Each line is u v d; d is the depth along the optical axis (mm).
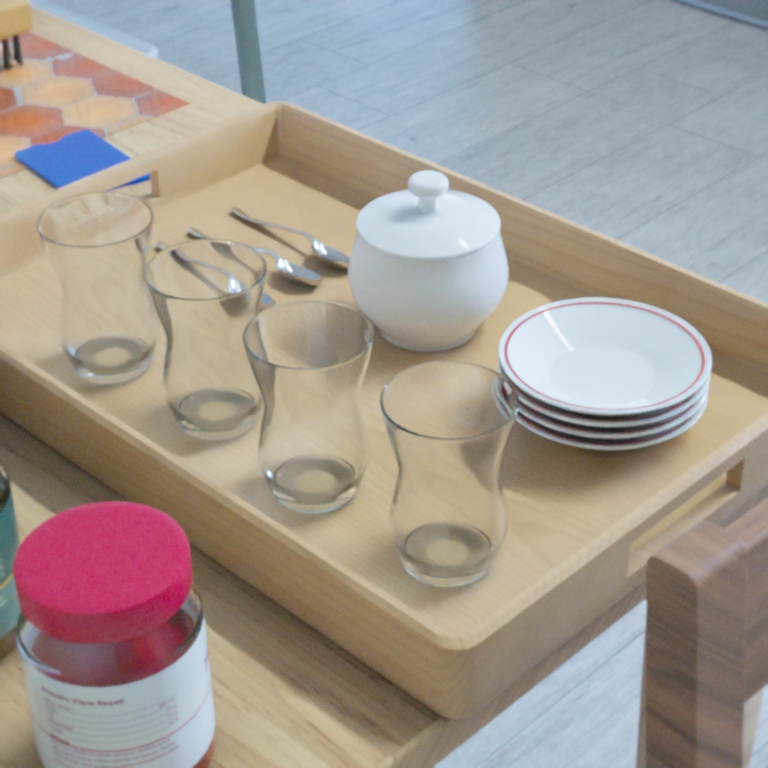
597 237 955
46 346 937
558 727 1714
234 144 1100
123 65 1286
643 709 1055
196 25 3343
